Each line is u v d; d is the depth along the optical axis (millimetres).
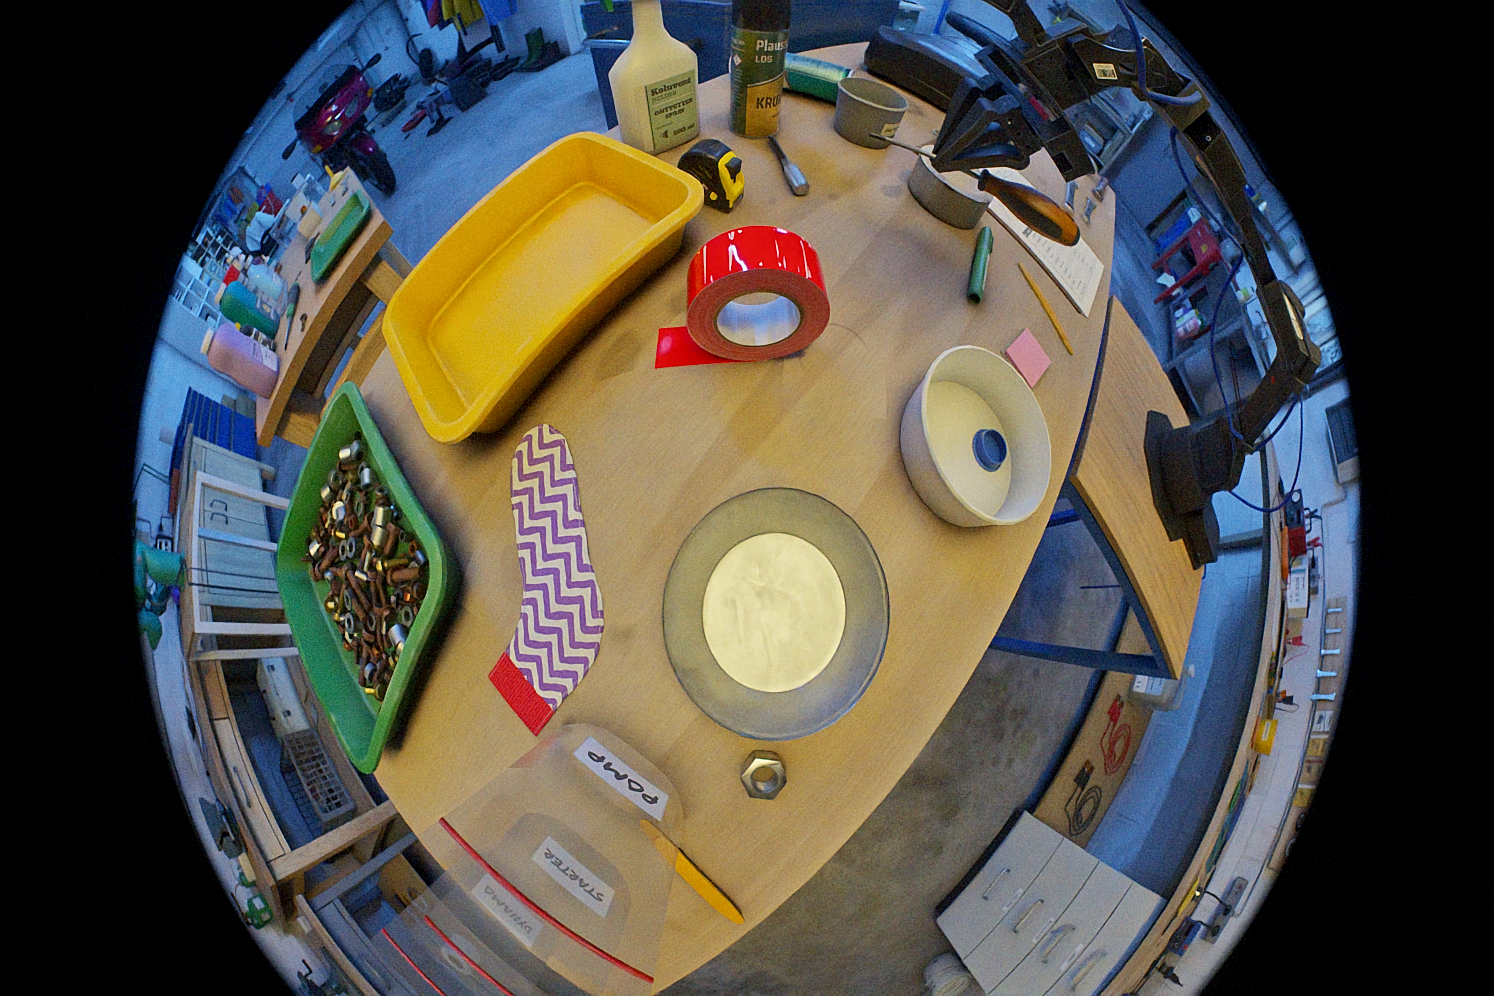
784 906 975
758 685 256
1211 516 305
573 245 306
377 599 248
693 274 221
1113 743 917
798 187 314
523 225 307
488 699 255
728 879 245
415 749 241
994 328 317
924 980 908
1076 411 312
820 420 294
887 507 287
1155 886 388
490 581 267
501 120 1415
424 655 244
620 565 274
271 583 772
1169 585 339
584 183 318
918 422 253
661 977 223
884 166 344
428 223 1271
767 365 298
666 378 293
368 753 187
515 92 1486
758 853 250
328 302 311
